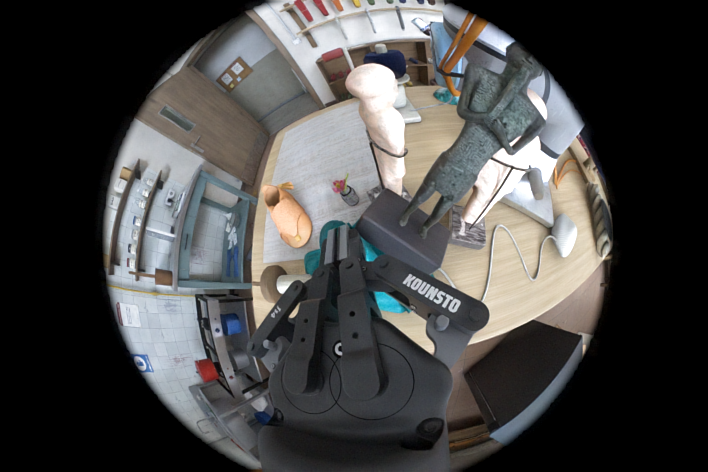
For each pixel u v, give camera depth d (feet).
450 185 0.287
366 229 0.507
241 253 3.863
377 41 2.060
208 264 3.770
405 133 0.776
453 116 0.696
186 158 2.593
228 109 3.327
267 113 7.790
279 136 1.246
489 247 0.522
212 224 4.126
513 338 1.549
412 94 0.847
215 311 2.498
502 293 0.454
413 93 0.848
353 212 0.761
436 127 0.720
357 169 0.812
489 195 0.329
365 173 0.790
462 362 2.086
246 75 3.865
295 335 0.176
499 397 0.672
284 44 1.677
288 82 5.762
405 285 0.195
